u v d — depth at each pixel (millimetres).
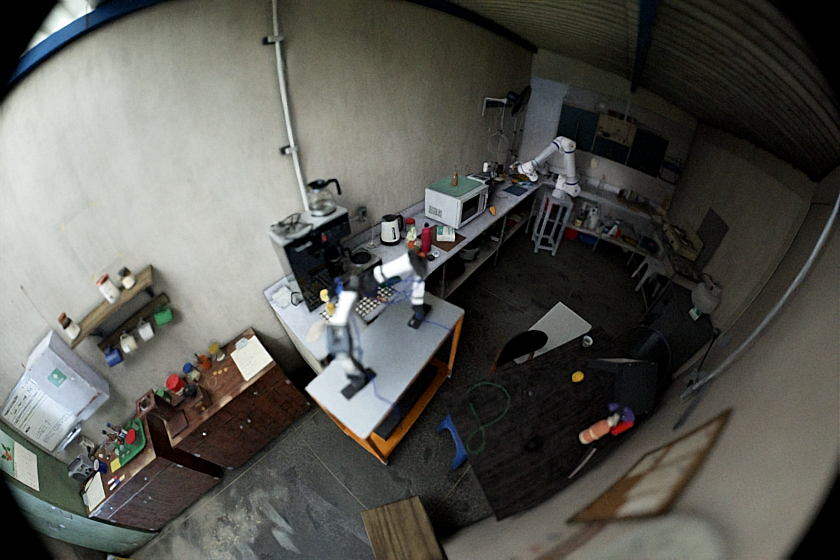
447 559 889
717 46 302
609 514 414
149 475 769
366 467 1627
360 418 1073
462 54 1828
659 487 351
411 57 1499
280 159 1254
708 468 250
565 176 2876
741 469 147
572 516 559
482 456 1115
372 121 1597
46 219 304
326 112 1310
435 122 2073
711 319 1586
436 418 1931
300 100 1147
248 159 1106
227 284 1326
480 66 2090
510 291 2992
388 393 1169
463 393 1378
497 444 1156
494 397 1354
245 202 1211
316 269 1442
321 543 1166
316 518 1302
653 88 1916
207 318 1284
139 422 903
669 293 2073
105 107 379
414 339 1401
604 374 1405
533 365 1494
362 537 1236
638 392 1075
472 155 2805
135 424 862
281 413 1628
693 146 2159
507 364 2287
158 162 729
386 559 998
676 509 227
